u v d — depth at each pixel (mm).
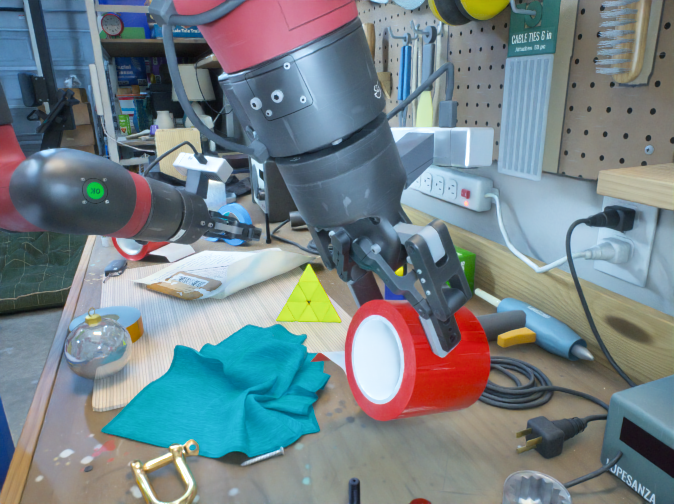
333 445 458
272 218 1214
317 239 393
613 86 515
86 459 447
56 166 509
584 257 558
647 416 374
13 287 2941
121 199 557
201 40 2567
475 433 469
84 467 438
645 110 486
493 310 723
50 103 3461
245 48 249
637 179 353
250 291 799
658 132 477
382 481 415
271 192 1194
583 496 395
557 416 490
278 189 1197
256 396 480
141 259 980
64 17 7291
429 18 812
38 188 502
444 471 424
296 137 271
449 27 765
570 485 391
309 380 536
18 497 408
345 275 390
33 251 3306
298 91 257
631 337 534
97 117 4201
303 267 915
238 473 427
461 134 318
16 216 548
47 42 3373
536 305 666
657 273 547
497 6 606
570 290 606
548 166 613
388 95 971
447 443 457
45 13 7195
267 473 426
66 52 7414
